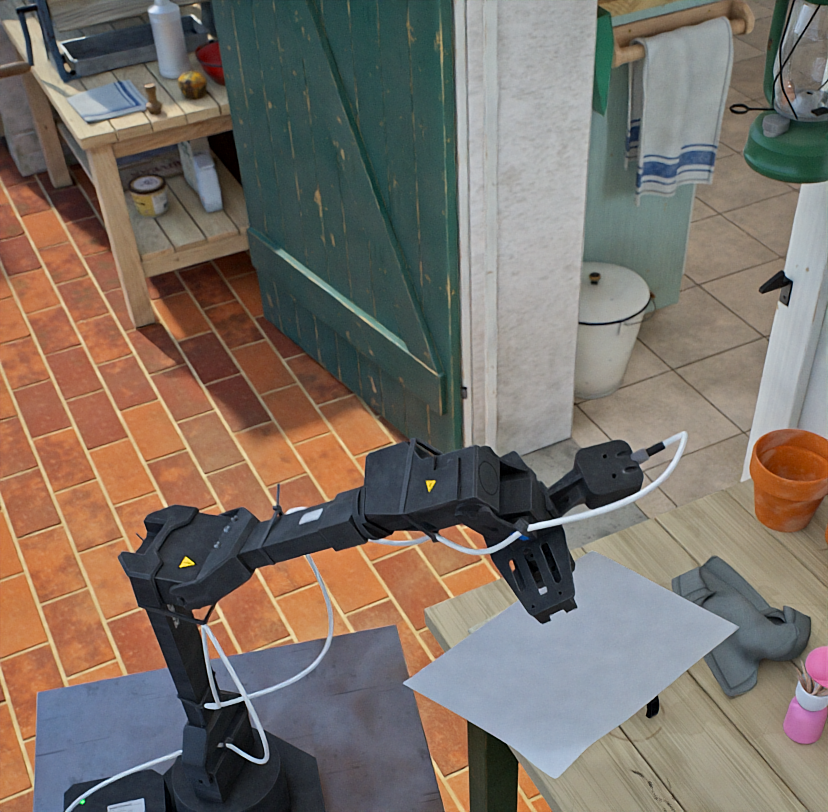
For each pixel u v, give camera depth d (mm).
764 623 1305
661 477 851
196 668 1167
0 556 2627
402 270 2463
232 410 2980
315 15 2292
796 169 1198
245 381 3066
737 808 1208
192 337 3222
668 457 2785
